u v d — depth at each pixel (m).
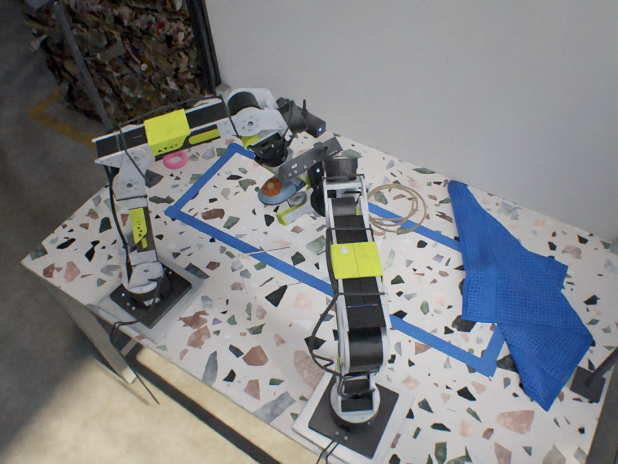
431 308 1.240
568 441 1.042
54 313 2.201
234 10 1.486
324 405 1.077
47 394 1.985
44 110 3.034
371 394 0.998
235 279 1.313
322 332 1.215
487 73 1.196
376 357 0.725
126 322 1.203
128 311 1.236
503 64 1.159
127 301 1.248
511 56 1.136
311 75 1.503
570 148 1.214
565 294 1.247
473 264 1.289
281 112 0.990
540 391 1.099
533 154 1.282
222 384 1.148
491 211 1.410
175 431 1.882
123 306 1.240
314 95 1.554
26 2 1.061
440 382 1.130
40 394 1.986
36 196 2.618
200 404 1.939
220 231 1.408
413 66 1.293
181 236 1.403
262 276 1.315
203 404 1.939
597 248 1.323
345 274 0.759
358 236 0.829
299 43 1.442
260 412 1.107
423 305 1.246
